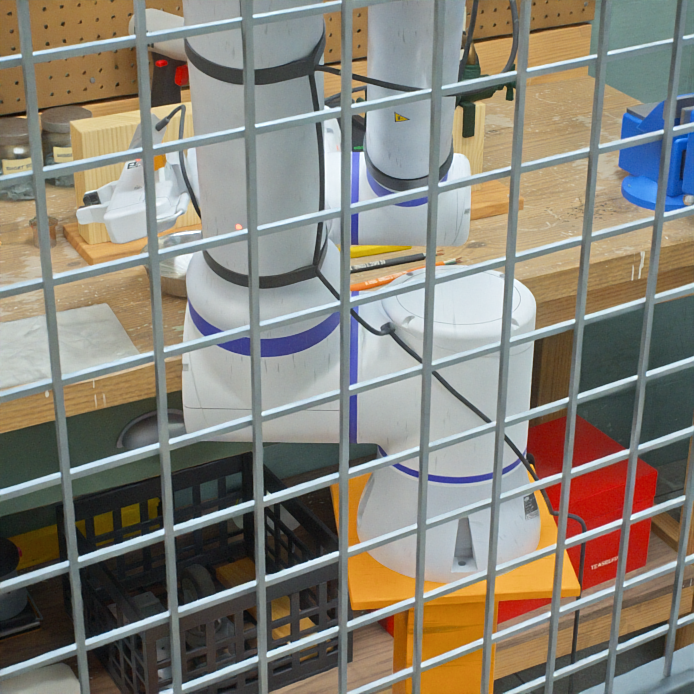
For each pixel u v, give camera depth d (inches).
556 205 91.62
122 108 96.19
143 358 29.26
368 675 95.10
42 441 76.70
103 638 31.54
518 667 100.61
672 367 37.16
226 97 53.60
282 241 58.22
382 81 53.16
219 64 52.72
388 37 56.24
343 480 32.96
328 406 63.41
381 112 60.76
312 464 115.98
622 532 38.62
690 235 88.16
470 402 63.25
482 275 66.13
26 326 78.16
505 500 36.03
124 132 82.91
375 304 64.17
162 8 94.46
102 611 100.26
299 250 58.97
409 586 66.16
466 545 66.81
